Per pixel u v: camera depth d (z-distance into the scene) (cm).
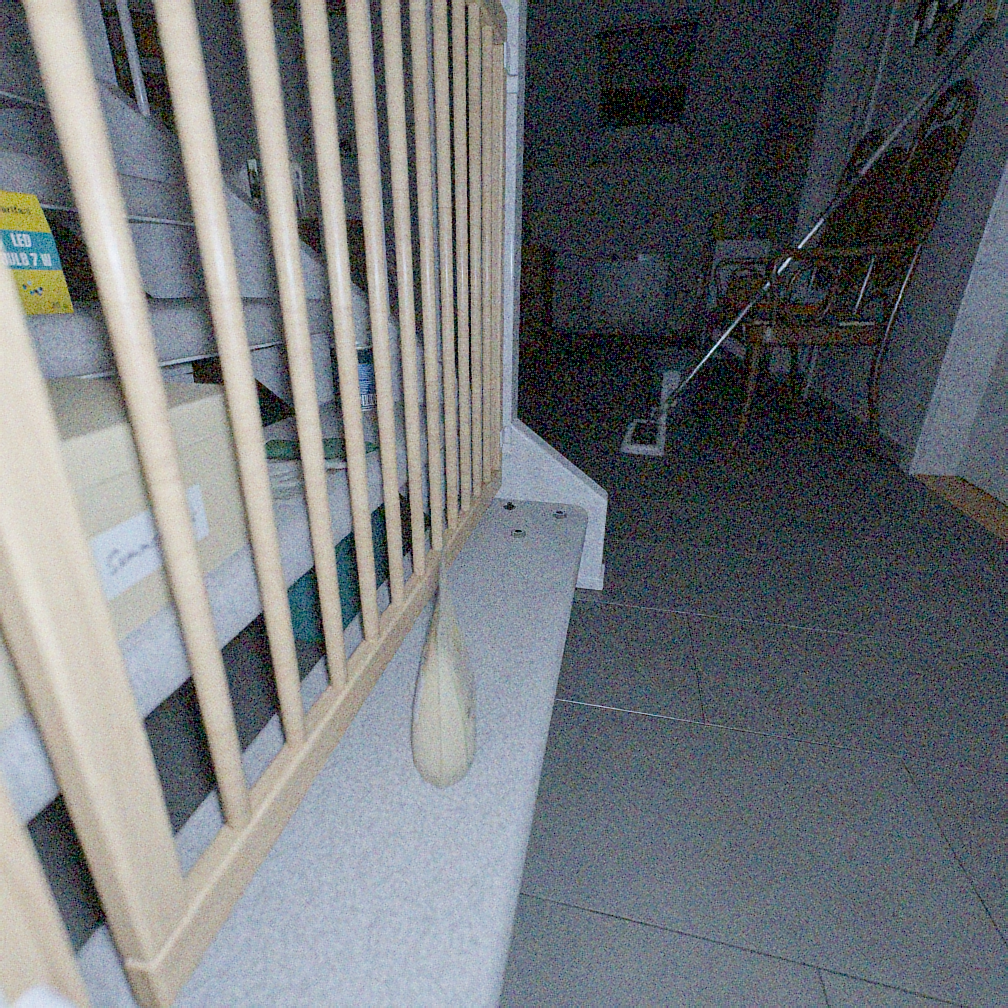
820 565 129.1
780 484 178.9
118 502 37.9
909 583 122.0
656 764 76.4
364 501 52.2
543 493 113.3
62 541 23.6
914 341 197.2
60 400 44.0
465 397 83.4
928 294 191.4
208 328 75.9
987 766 77.2
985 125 170.5
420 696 48.1
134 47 102.8
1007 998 53.1
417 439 64.4
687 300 604.0
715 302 436.3
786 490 173.9
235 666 94.8
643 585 120.1
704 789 72.8
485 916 40.7
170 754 77.7
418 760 50.2
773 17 420.8
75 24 22.9
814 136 334.1
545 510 109.3
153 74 274.3
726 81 472.9
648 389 274.4
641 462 199.2
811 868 63.6
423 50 56.7
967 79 171.2
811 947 56.3
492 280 96.1
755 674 93.7
